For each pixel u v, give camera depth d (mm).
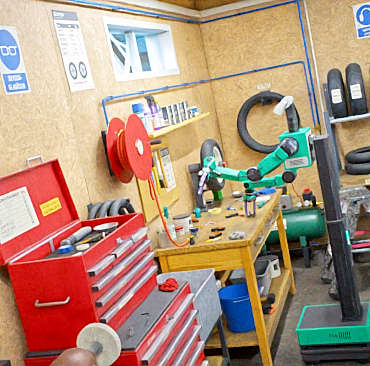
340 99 5316
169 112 4342
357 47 5697
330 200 3796
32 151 2814
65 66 3239
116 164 3474
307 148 3736
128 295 2541
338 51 5748
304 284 5415
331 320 3950
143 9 4557
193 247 3875
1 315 2419
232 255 3849
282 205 5870
